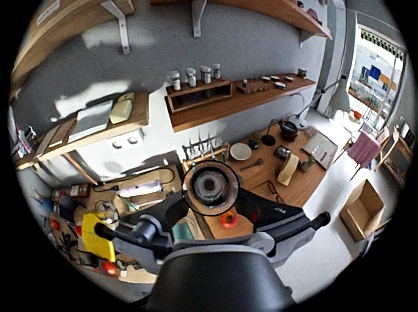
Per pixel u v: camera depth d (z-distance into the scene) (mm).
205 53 354
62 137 138
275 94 356
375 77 982
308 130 700
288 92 380
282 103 727
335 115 1715
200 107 300
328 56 1710
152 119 386
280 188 417
